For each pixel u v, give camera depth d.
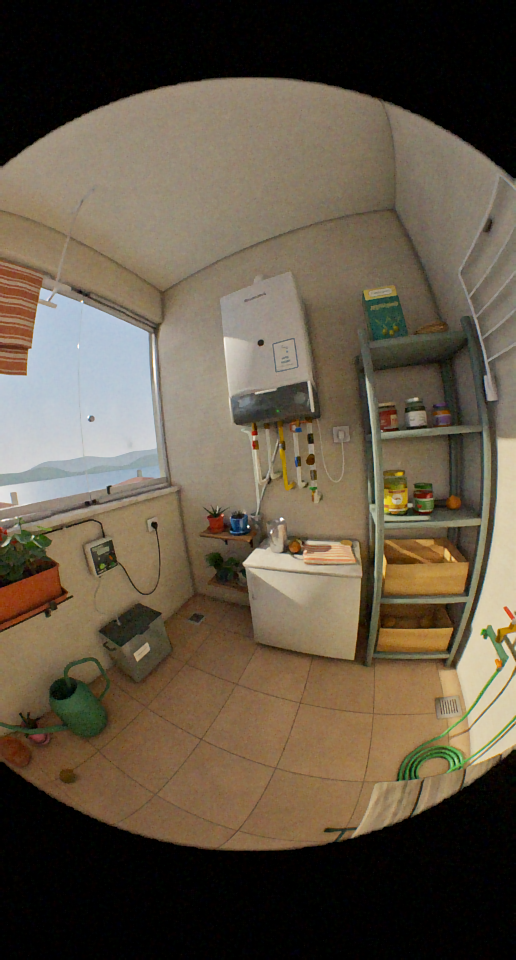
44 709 0.498
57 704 0.457
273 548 1.118
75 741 0.409
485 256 0.345
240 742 0.553
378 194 0.692
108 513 1.109
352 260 0.953
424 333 0.697
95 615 0.936
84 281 0.933
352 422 1.086
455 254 0.494
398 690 0.656
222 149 0.481
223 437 1.421
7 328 0.426
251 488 1.375
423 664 0.742
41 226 0.581
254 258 1.184
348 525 1.148
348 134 0.334
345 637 0.865
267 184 0.715
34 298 0.483
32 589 0.579
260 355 0.949
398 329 0.755
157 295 1.481
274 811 0.224
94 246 0.913
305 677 0.861
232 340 0.998
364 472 1.087
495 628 0.458
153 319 1.496
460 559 0.727
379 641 0.837
